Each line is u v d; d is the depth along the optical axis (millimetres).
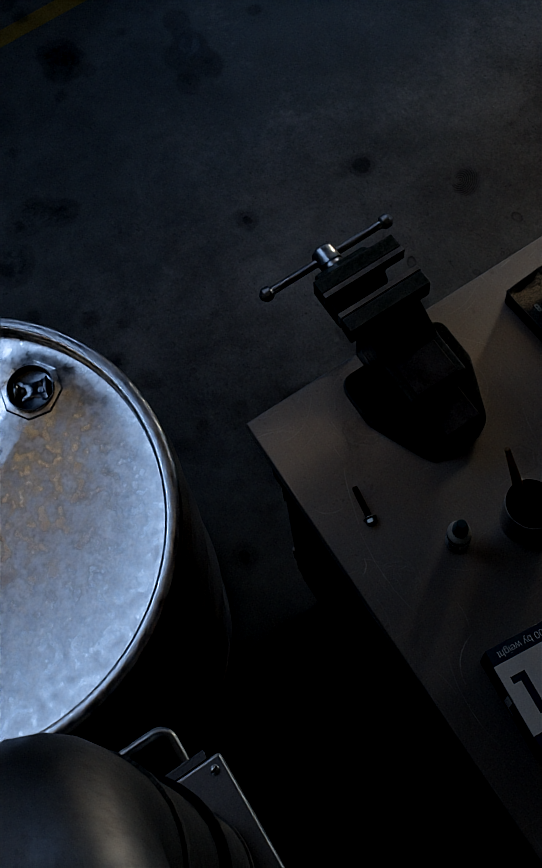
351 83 3046
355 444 1693
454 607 1577
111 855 441
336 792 2297
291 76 3076
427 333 1644
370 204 2878
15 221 2965
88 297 2845
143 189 2968
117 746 1854
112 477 1770
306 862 2249
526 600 1571
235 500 2579
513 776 1479
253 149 2987
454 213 2842
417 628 1570
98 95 3115
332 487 1668
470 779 1775
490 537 1613
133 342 2778
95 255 2896
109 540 1727
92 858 437
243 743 2355
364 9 3150
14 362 1874
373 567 1612
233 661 2427
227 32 3164
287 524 2543
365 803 2283
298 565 2363
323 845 2259
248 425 1723
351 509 1651
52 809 455
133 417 1810
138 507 1745
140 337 2782
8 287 2881
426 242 2815
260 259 2842
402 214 2856
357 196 2892
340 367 1749
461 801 2011
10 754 493
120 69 3146
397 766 2307
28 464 1794
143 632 1637
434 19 3110
